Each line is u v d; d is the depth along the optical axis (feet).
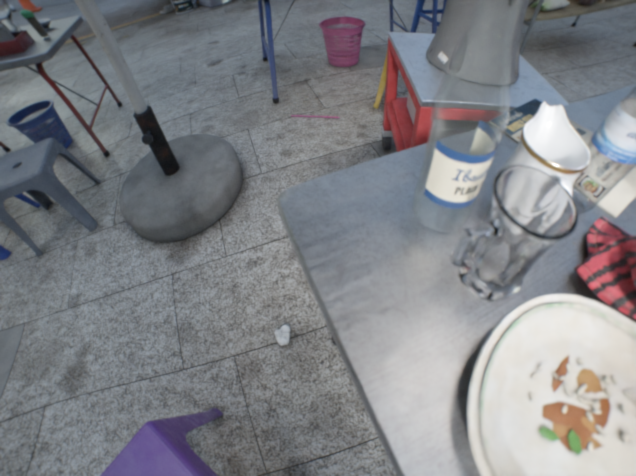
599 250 0.800
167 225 2.948
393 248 0.954
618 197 0.990
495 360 0.672
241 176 3.523
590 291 0.796
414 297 0.856
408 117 2.945
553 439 0.567
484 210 1.011
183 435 1.416
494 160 1.151
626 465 0.538
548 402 0.619
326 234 1.002
